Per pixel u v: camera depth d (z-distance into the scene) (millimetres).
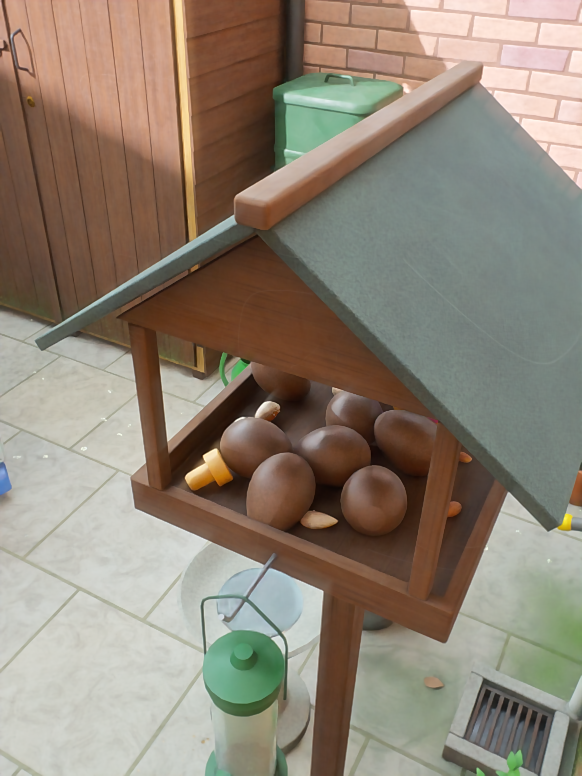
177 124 2342
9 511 2329
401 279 454
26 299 3197
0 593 2064
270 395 814
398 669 1889
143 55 2269
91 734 1732
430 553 521
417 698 1823
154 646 1933
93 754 1693
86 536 2247
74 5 2296
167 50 2219
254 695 598
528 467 427
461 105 657
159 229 2611
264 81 2652
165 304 520
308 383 787
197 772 1662
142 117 2393
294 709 1738
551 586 2124
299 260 408
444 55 2499
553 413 474
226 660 616
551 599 2085
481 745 1724
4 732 1731
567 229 647
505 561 2198
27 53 2485
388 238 470
